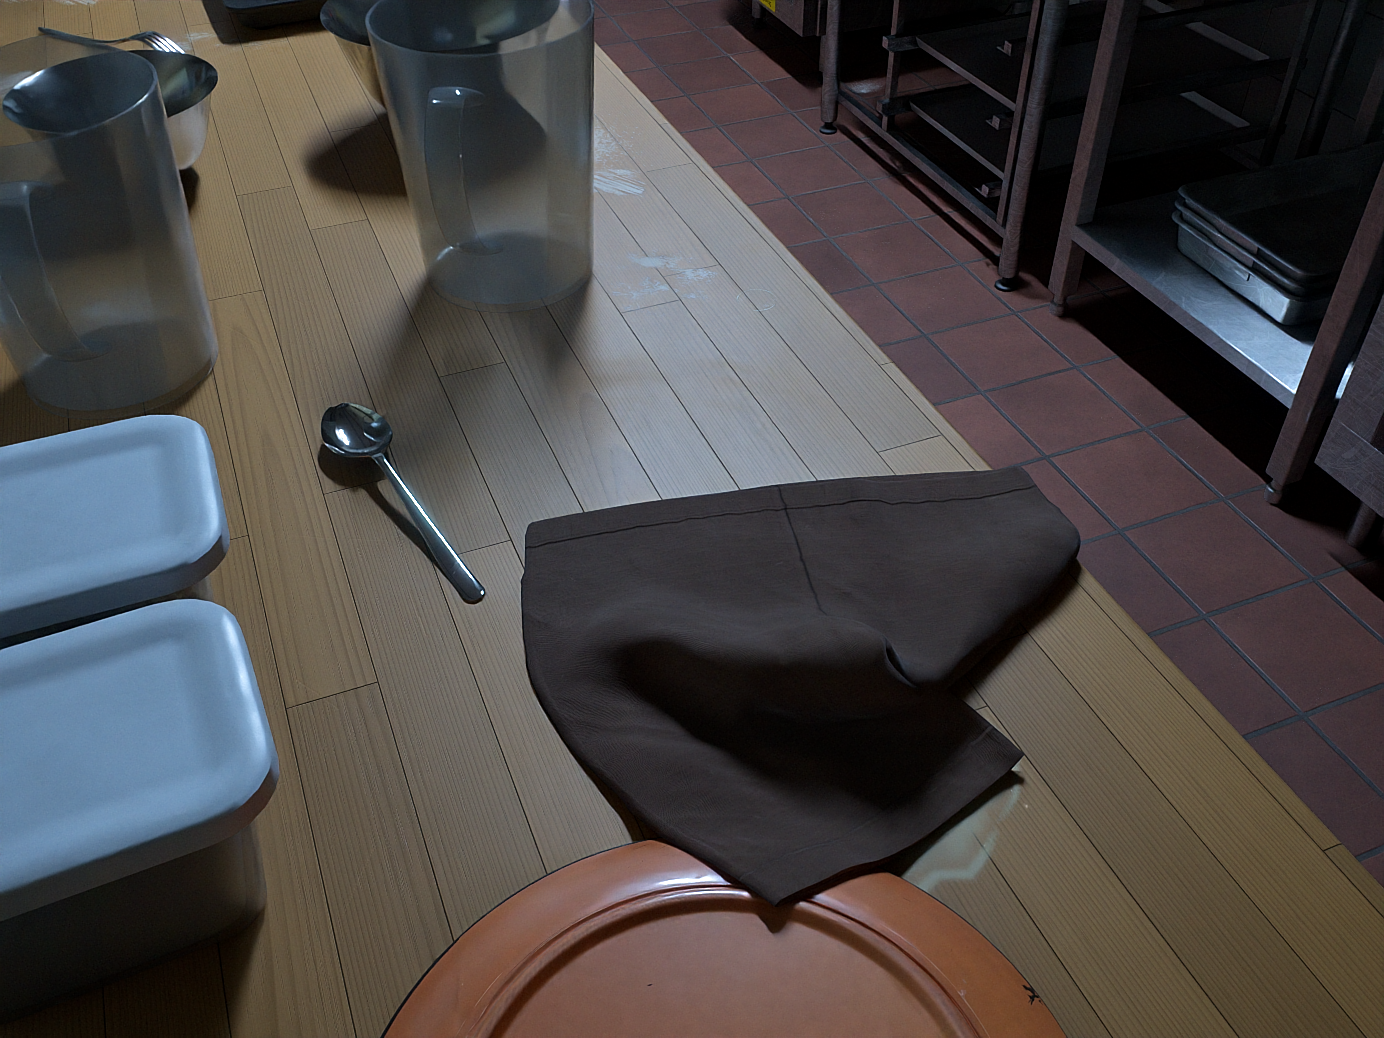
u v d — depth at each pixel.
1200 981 0.502
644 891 0.510
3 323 0.871
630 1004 0.473
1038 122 2.261
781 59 3.384
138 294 0.898
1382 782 1.603
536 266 0.922
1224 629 1.805
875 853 0.535
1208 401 2.215
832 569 0.667
